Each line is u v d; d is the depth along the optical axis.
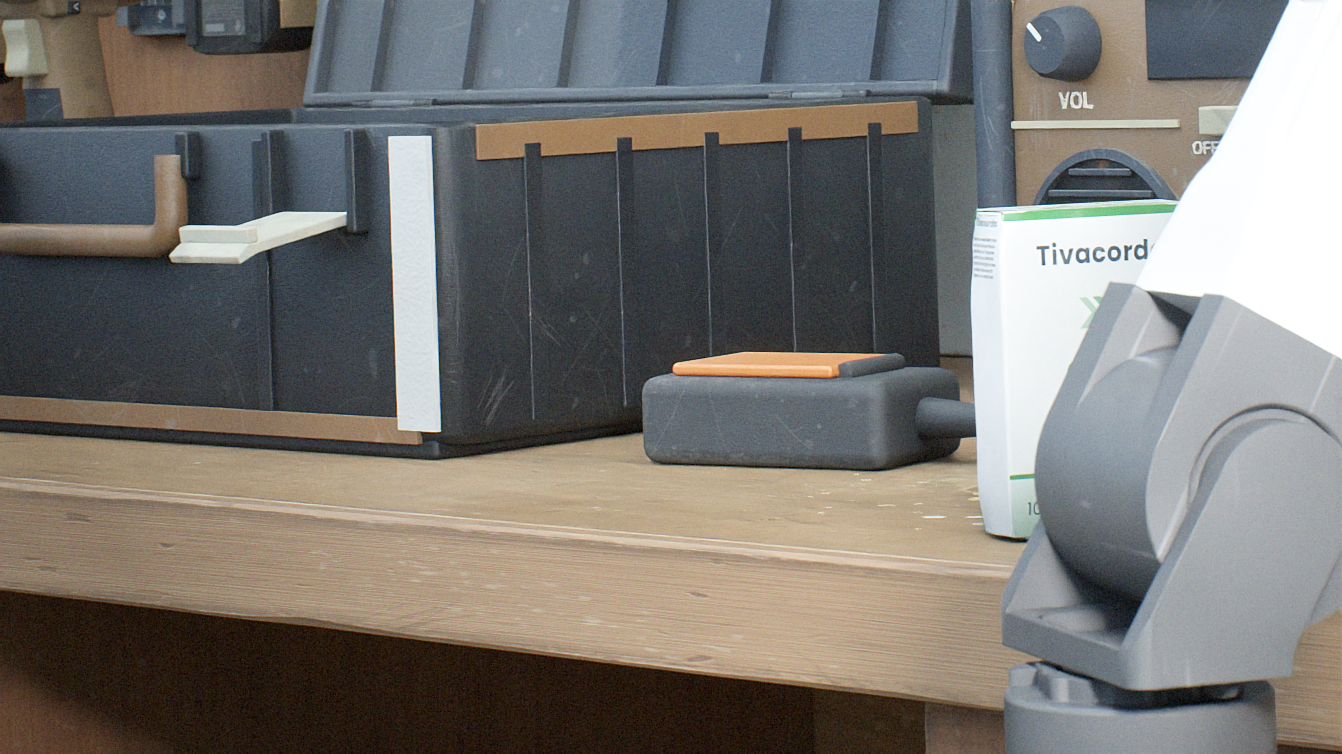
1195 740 0.898
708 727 2.020
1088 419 0.934
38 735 1.726
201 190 1.673
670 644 1.304
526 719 1.931
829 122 1.750
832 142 1.753
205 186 1.671
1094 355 0.949
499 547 1.359
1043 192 1.696
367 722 1.859
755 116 1.714
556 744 1.945
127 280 1.706
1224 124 1.616
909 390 1.506
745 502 1.408
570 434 1.640
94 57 2.125
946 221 2.000
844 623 1.250
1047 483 0.947
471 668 1.906
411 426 1.587
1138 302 0.949
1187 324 0.953
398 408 1.592
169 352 1.688
